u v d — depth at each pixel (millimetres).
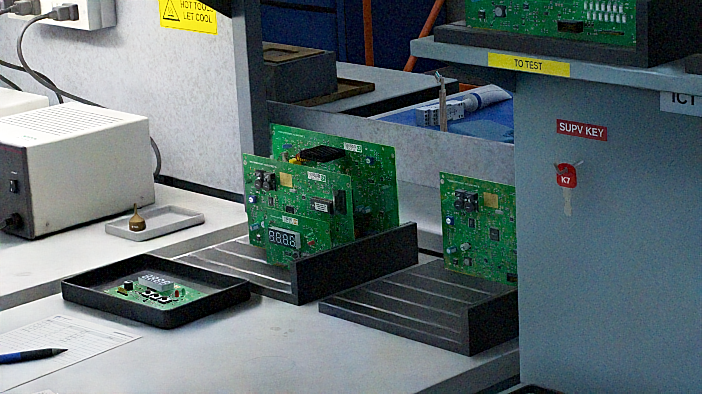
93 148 2469
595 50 1448
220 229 2440
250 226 2285
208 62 2521
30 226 2415
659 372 1646
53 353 1975
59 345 2013
